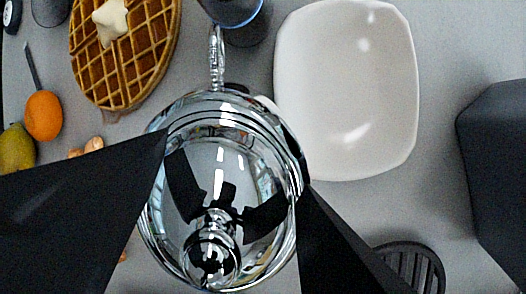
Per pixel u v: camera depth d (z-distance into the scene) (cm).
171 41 20.2
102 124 24.3
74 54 22.3
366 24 17.3
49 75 24.7
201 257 5.7
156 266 26.4
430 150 19.8
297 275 23.8
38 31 24.0
